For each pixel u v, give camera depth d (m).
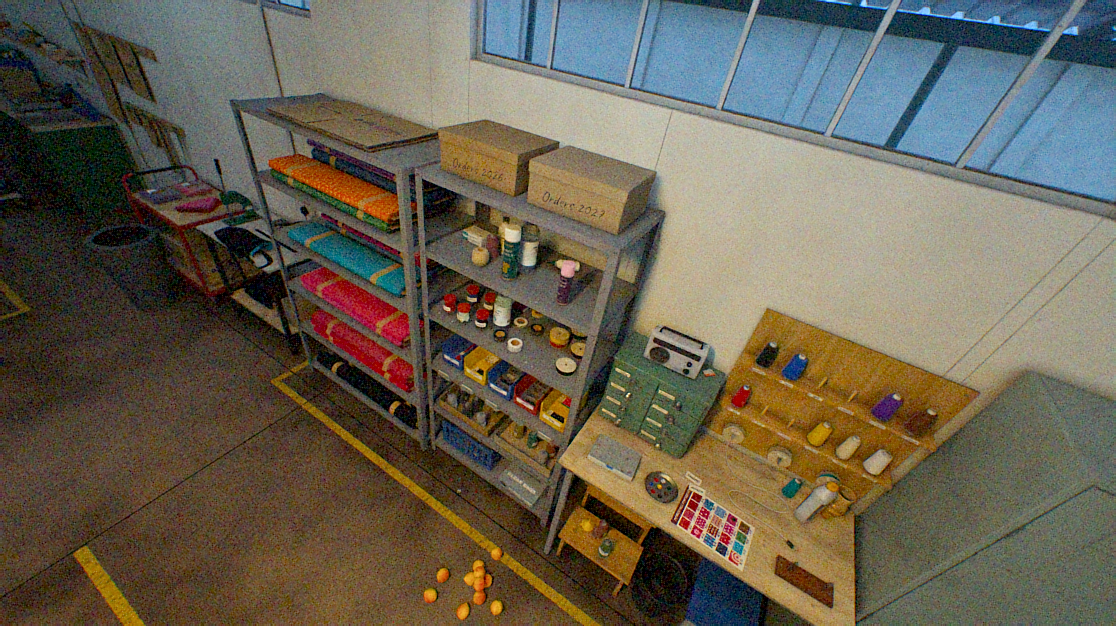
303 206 3.028
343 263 2.248
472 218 2.188
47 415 2.608
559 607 2.162
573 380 1.844
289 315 3.168
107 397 2.765
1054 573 1.097
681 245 1.706
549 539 2.249
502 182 1.562
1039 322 1.232
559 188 1.440
